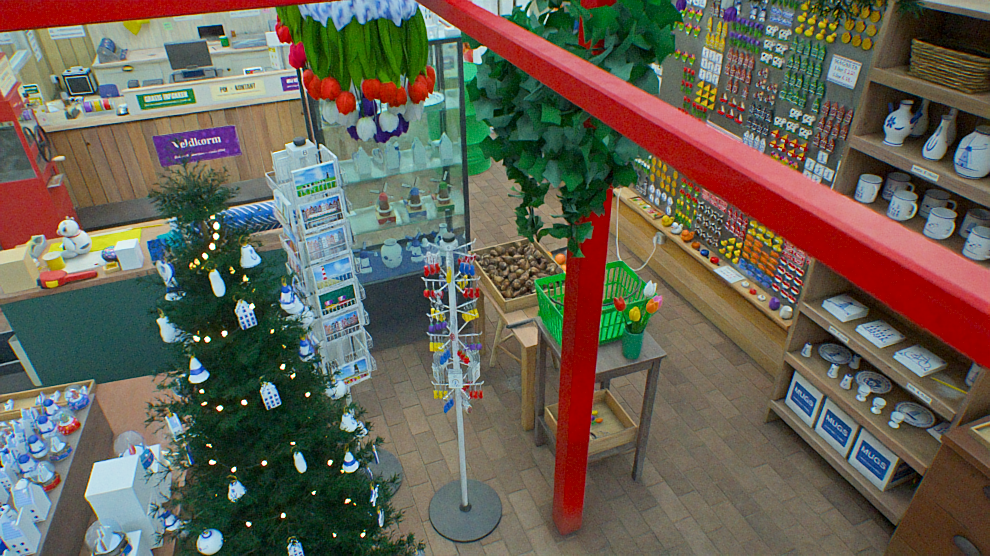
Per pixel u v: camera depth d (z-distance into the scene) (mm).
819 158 3070
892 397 2892
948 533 2269
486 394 3646
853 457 2963
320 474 1642
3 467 2283
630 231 4830
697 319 4168
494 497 3055
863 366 3064
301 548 1667
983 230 2281
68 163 4958
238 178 5484
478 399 3615
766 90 3294
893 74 2322
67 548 2042
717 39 3530
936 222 2365
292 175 2152
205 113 5128
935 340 2720
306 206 2236
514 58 945
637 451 3029
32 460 2158
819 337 3187
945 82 2242
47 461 2165
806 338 3151
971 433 2155
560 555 2815
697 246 4005
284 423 1556
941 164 2321
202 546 1573
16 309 3014
